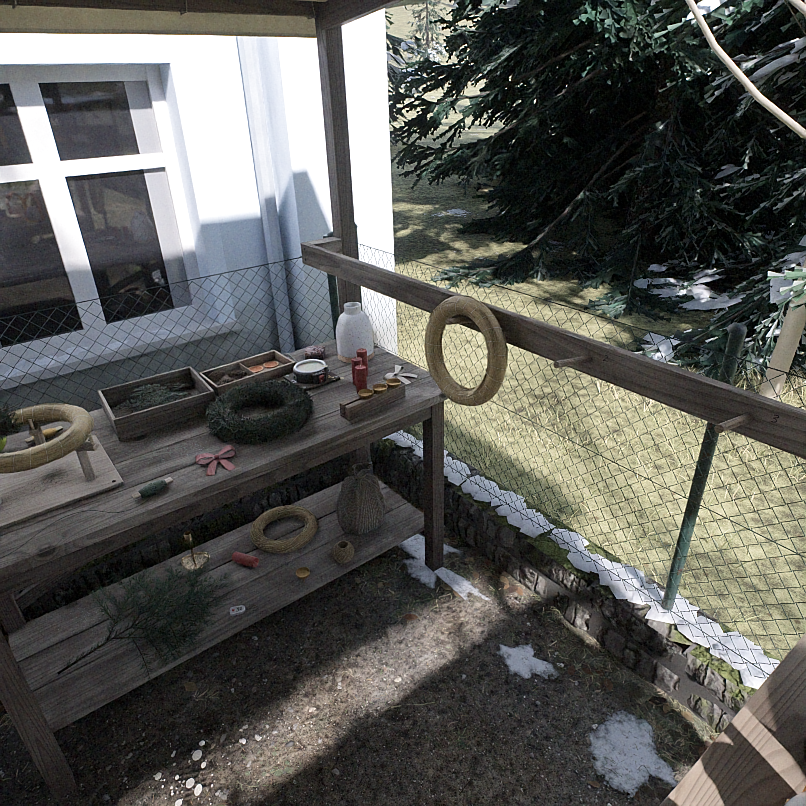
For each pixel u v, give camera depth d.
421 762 1.706
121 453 1.691
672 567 1.817
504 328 1.510
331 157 2.160
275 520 2.374
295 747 1.755
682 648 1.796
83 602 2.020
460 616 2.169
